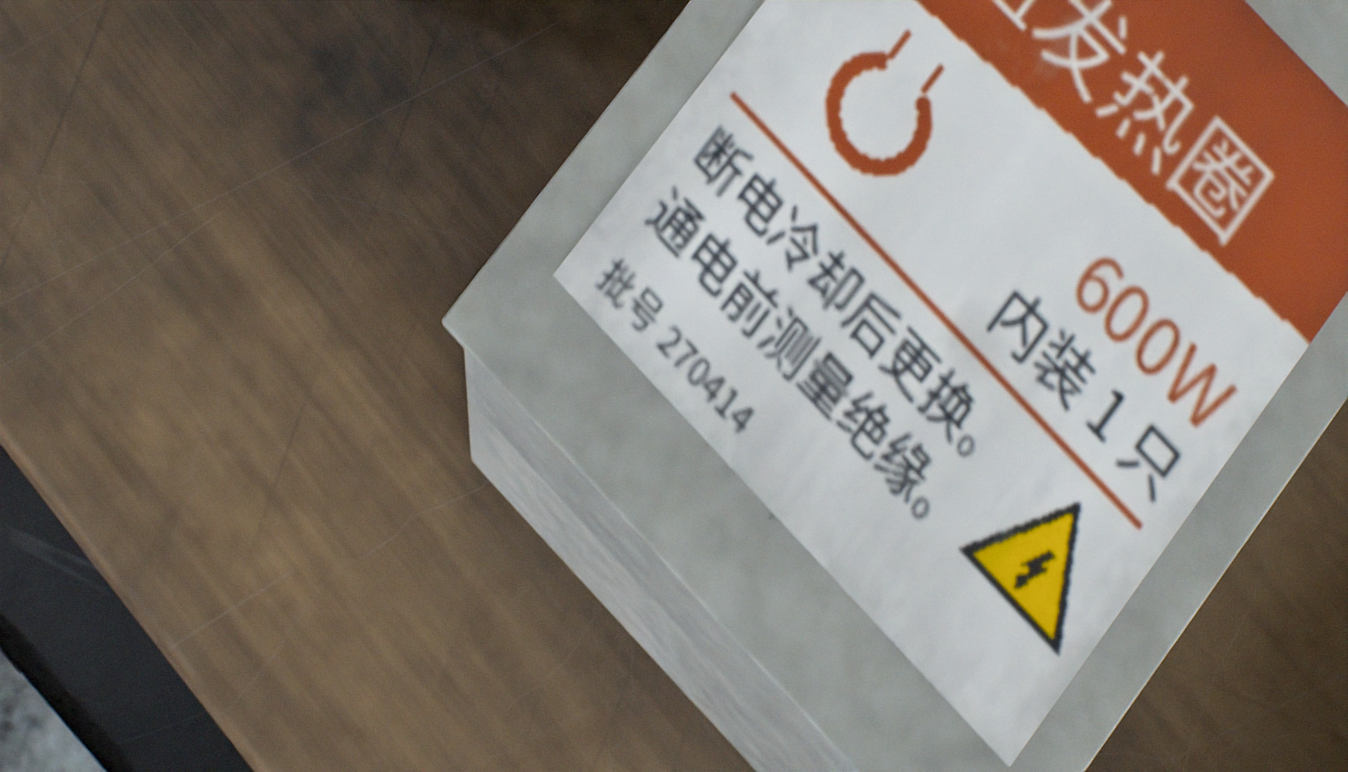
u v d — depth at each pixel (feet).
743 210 1.186
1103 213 1.195
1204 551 1.173
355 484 1.405
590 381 1.171
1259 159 1.203
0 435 1.404
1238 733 1.407
